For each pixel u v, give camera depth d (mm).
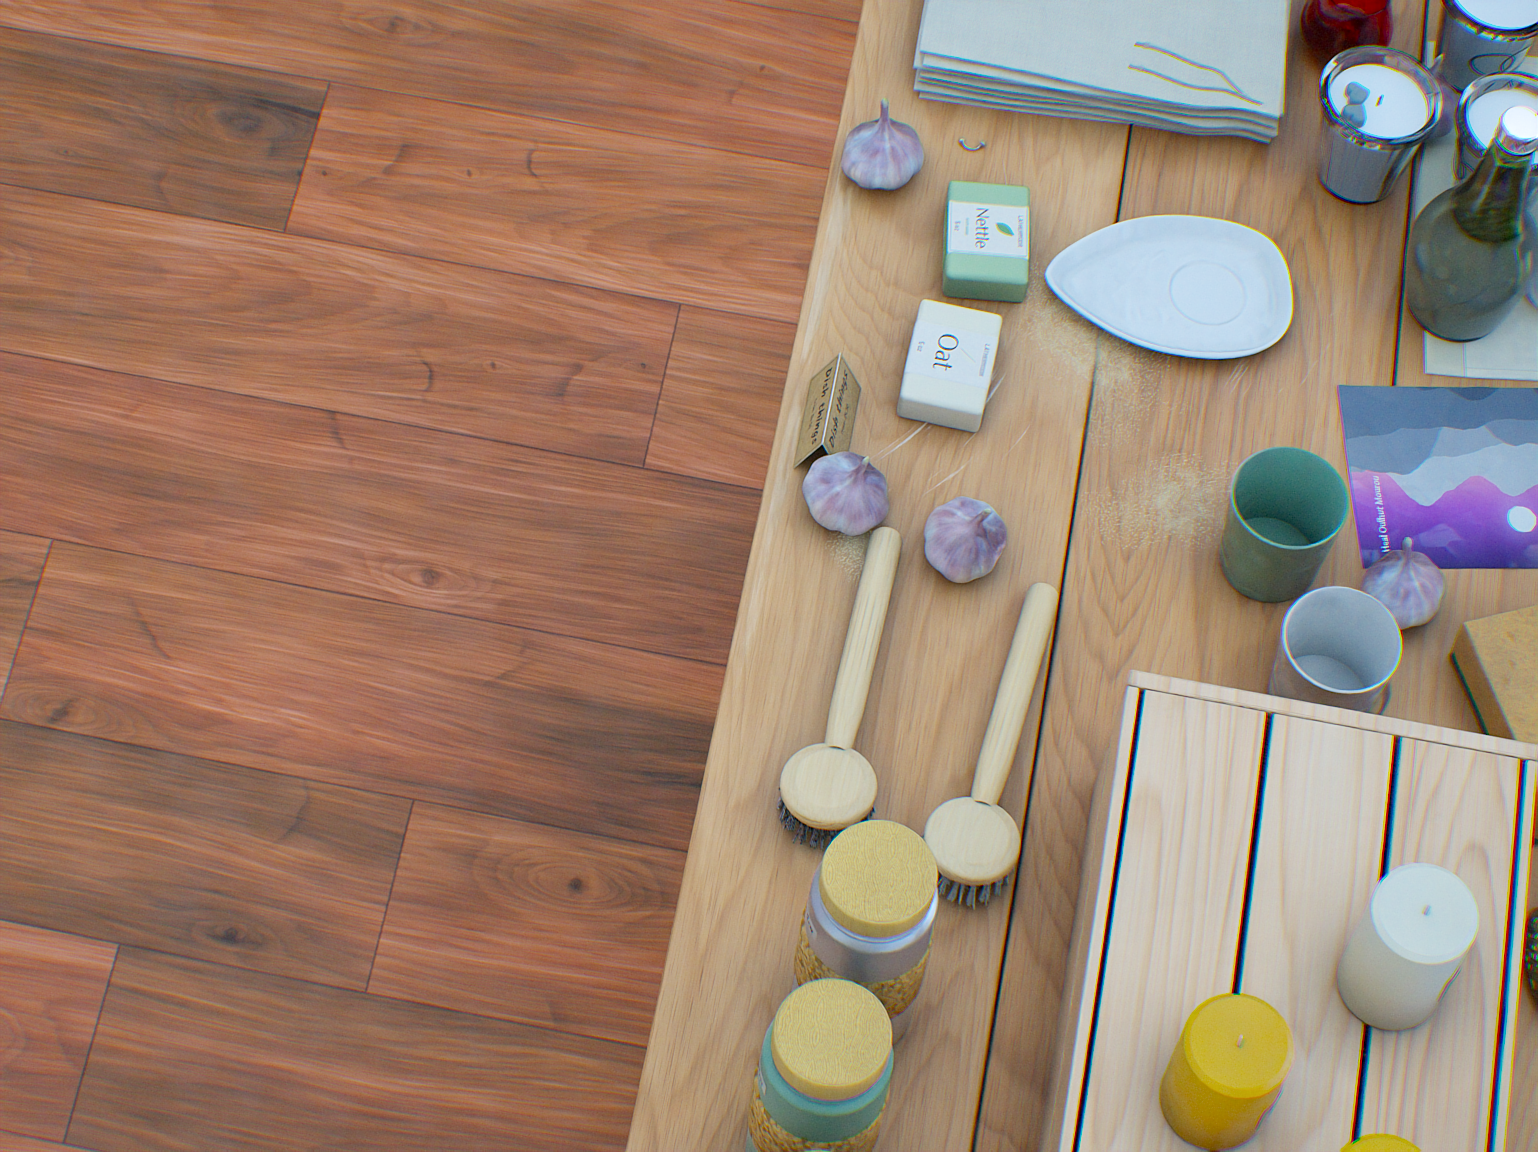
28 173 3528
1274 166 2617
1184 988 2117
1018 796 2346
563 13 3657
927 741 2364
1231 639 2412
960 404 2465
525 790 3207
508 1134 3040
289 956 3115
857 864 2099
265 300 3462
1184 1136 2061
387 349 3439
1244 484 2413
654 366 3442
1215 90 2598
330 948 3121
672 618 3303
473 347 3444
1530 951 2284
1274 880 2156
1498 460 2494
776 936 2288
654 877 3169
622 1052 3083
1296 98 2650
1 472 3351
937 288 2548
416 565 3320
